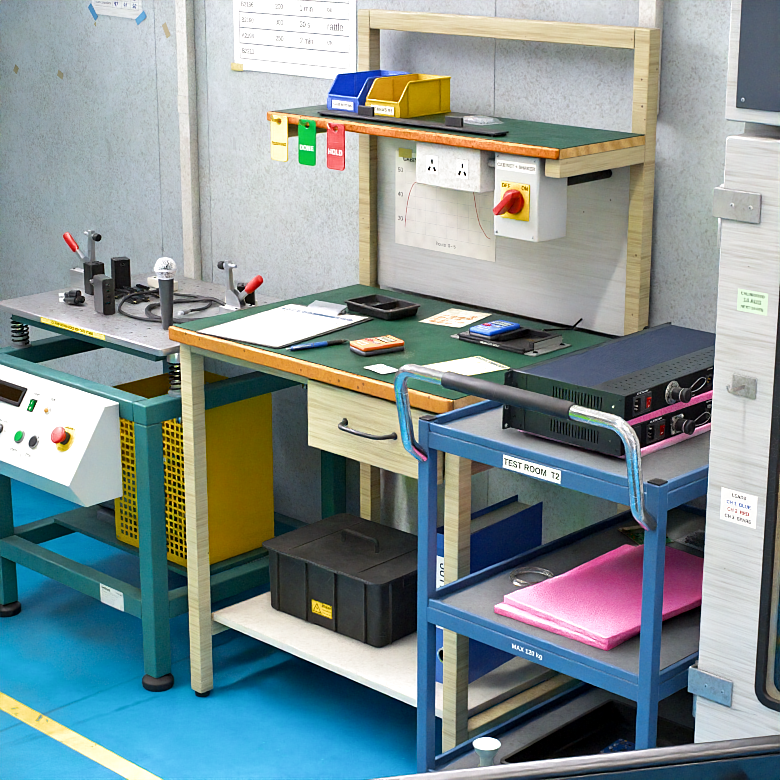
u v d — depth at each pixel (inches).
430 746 124.05
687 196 136.36
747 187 96.87
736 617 103.24
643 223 136.54
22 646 164.11
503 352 136.52
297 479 175.62
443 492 161.56
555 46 142.39
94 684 156.36
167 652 155.03
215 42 171.15
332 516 158.29
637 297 138.16
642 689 108.72
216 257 177.54
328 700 153.34
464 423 118.65
